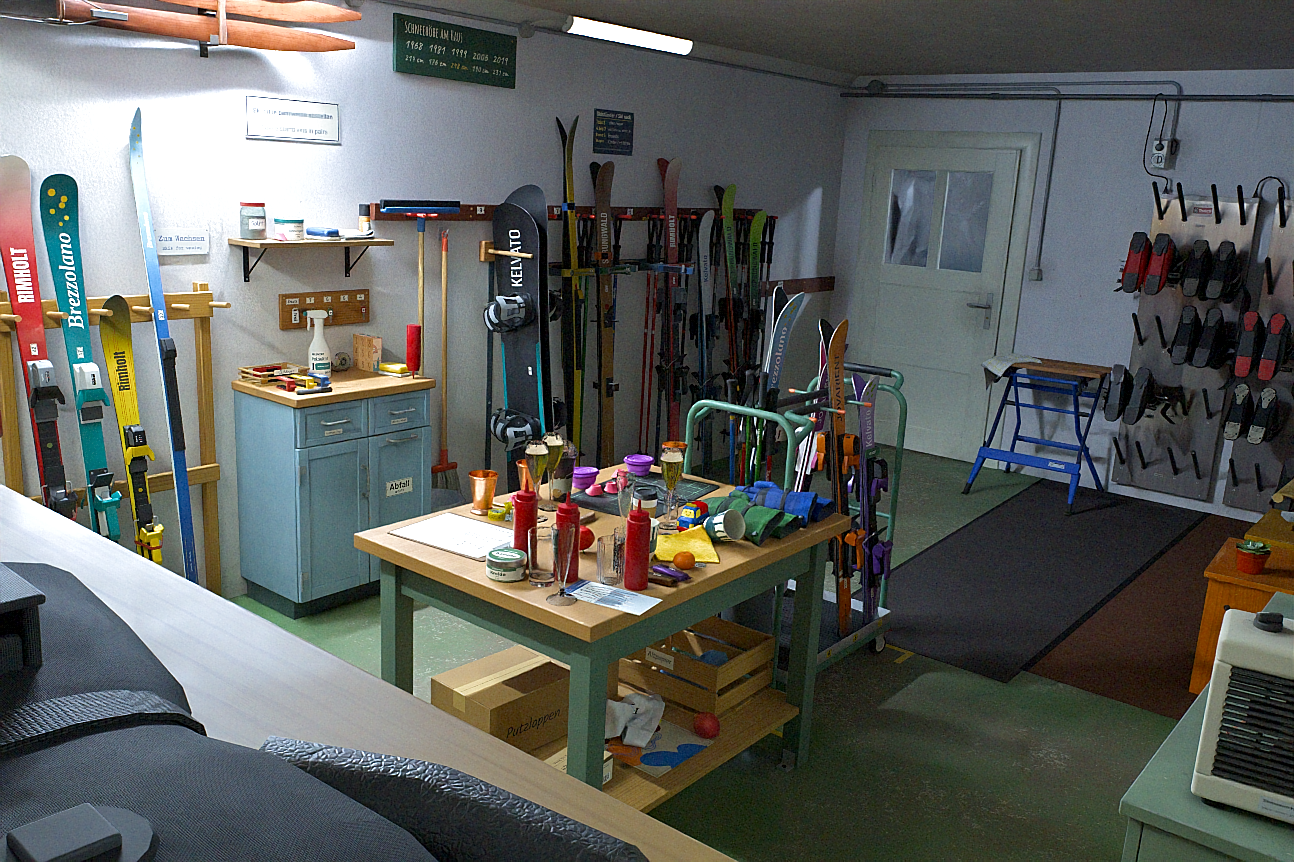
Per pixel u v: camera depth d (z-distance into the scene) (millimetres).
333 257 4287
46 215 3405
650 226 5758
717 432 6613
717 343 6437
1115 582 4883
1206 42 4754
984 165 6538
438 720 304
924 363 6972
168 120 3685
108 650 265
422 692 3544
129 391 3643
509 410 4931
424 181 4561
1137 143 6020
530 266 4738
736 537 2768
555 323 5334
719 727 2949
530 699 2812
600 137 5332
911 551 5168
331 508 4016
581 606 2350
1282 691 1395
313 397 3844
